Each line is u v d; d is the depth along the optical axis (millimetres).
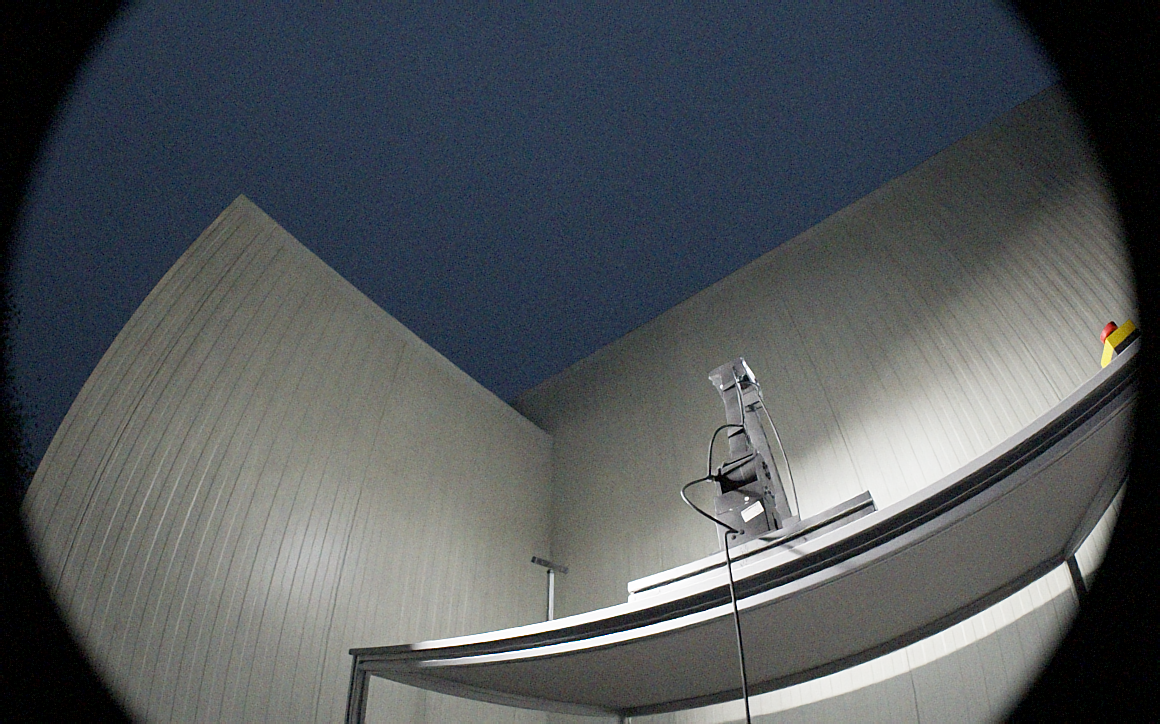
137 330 1548
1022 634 1081
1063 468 508
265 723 1228
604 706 1653
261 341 2111
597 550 2856
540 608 2751
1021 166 2091
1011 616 1165
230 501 1637
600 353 3991
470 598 2397
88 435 1201
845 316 2626
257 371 2025
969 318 2019
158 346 1619
